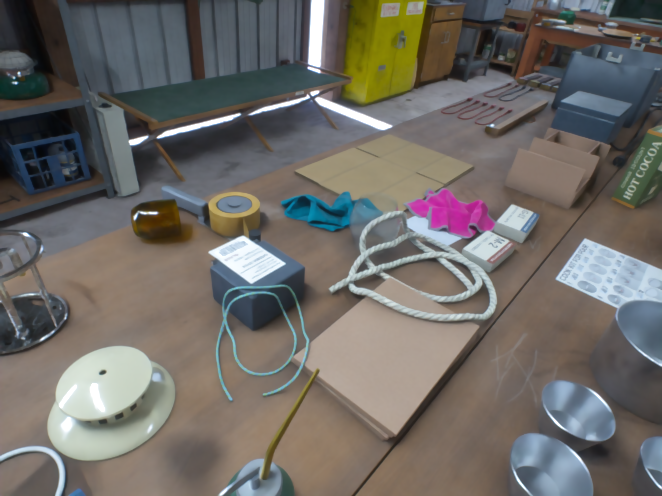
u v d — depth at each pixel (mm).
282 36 3955
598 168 1277
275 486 410
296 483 511
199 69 3429
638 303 683
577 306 818
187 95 3041
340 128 3902
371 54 4152
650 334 712
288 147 3456
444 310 737
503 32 6485
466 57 6012
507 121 1619
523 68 5897
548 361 699
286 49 4059
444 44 5191
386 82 4543
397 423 555
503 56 6347
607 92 1754
